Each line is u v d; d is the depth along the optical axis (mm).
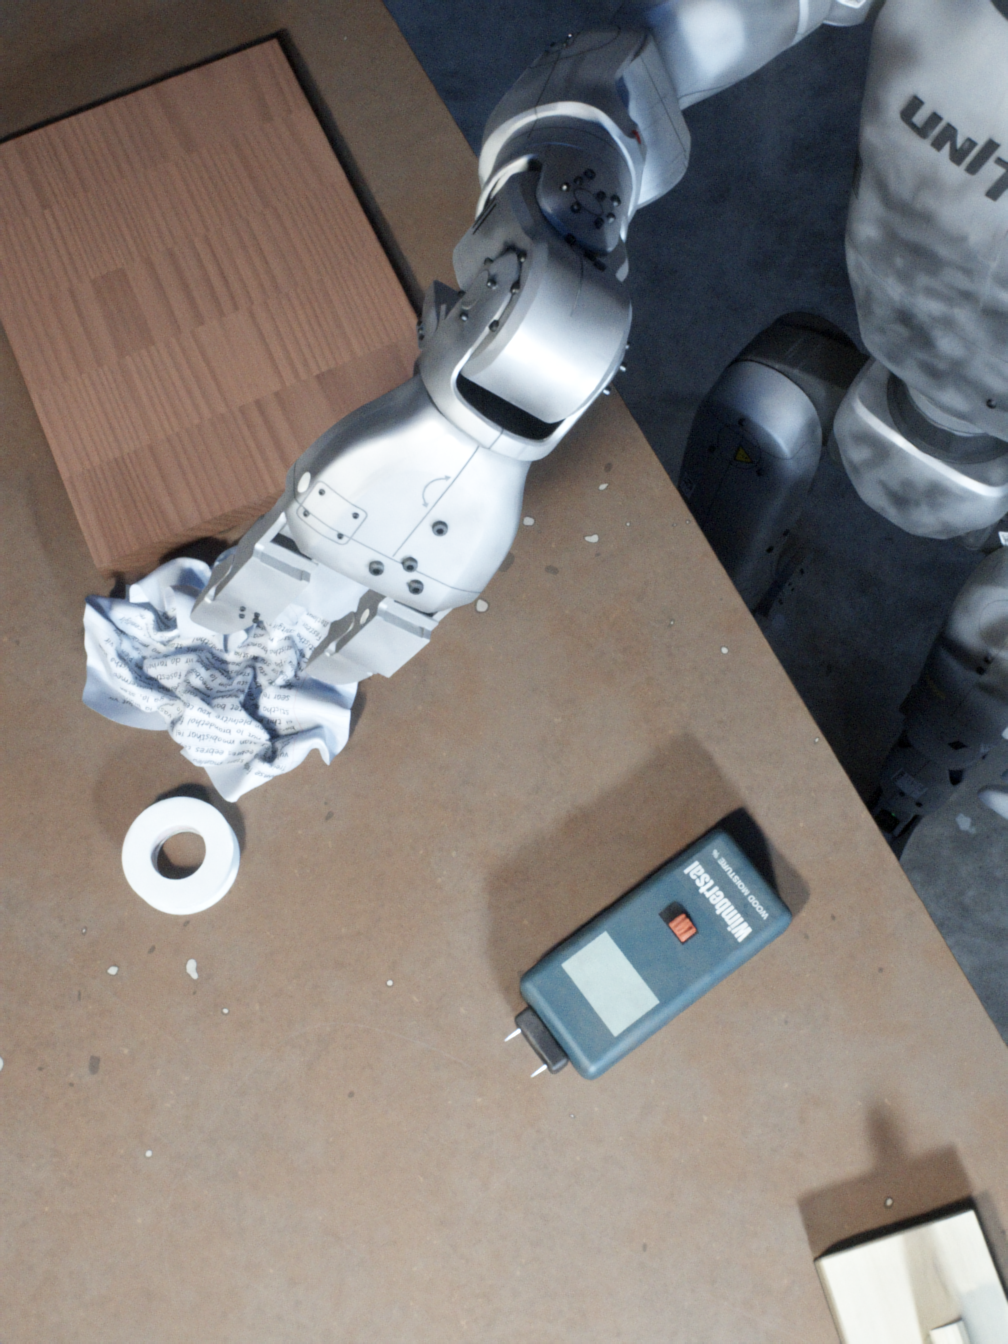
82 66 1050
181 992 830
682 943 801
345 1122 804
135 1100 811
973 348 878
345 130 1024
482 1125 802
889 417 1044
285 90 1013
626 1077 808
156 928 843
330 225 975
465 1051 815
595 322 549
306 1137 802
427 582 621
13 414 957
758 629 892
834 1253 759
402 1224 786
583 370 553
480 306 553
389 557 611
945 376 923
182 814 847
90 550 902
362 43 1049
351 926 840
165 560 919
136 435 927
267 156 995
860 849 846
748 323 1958
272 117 1006
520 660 890
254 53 1025
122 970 835
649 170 691
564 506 923
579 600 902
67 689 892
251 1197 793
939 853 1715
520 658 891
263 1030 822
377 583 622
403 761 871
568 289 545
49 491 937
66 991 832
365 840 856
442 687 886
